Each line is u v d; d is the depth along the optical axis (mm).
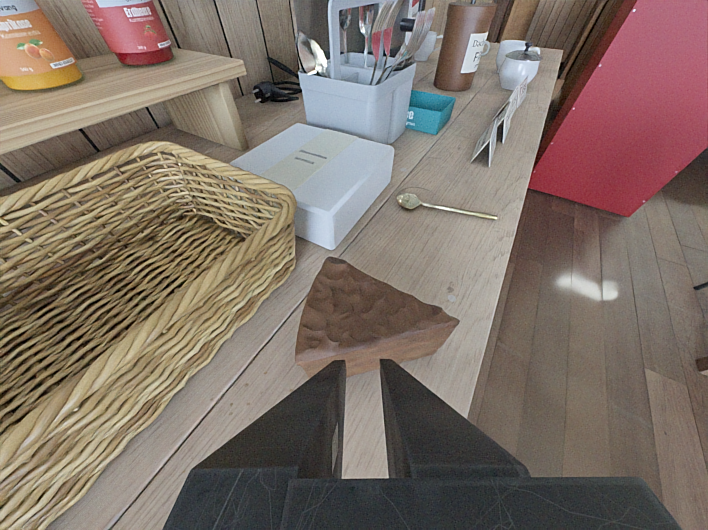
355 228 306
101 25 296
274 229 182
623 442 817
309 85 360
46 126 231
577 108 1335
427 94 511
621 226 1490
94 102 252
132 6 292
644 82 1158
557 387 923
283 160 302
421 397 73
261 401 185
